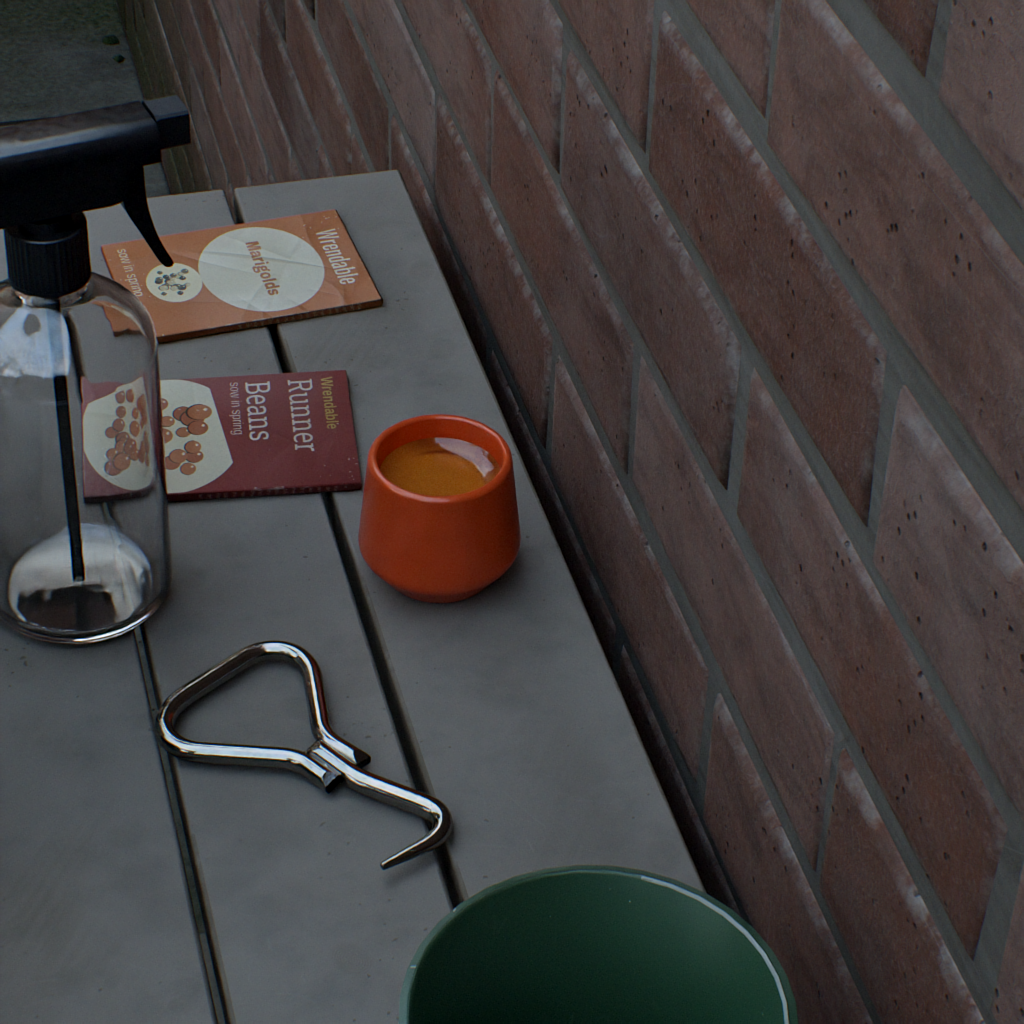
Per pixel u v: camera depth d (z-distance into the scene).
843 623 0.781
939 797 0.722
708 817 0.958
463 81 1.202
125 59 2.905
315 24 1.618
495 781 0.960
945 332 0.668
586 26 0.972
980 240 0.638
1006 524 0.651
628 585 1.033
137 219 0.939
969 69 0.627
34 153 0.896
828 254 0.752
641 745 0.977
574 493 1.099
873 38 0.693
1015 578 0.643
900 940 0.766
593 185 0.991
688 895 0.777
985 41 0.615
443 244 1.306
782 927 0.886
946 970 0.734
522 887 0.780
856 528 0.762
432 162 1.307
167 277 1.215
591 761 0.969
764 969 0.758
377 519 1.014
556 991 0.805
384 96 1.419
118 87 2.855
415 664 1.010
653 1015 0.805
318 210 1.273
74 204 0.913
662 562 0.983
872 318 0.724
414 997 0.745
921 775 0.734
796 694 0.839
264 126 1.909
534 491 1.100
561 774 0.963
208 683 0.988
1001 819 0.682
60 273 0.925
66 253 0.922
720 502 0.896
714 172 0.839
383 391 1.154
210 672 0.990
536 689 1.000
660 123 0.890
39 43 2.930
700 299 0.874
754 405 0.836
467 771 0.964
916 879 0.754
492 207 1.188
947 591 0.688
